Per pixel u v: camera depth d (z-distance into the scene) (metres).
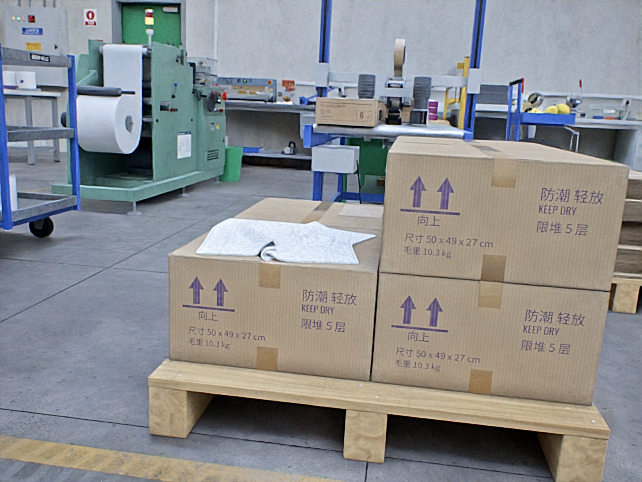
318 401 1.329
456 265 1.319
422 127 2.804
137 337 1.987
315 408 1.573
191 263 1.412
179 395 1.377
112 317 2.158
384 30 7.611
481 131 4.854
